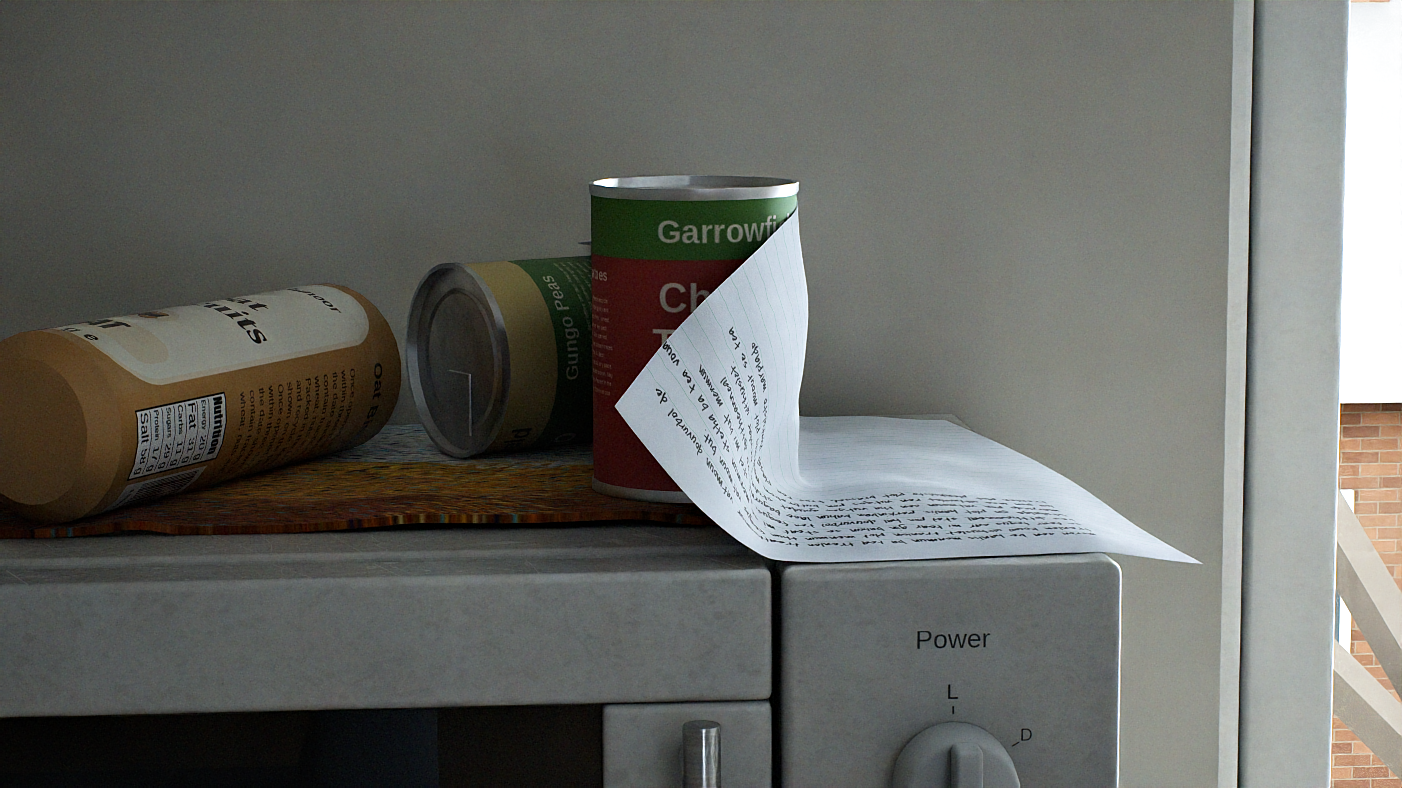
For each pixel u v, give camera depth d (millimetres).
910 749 933
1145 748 1319
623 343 1023
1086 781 948
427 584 921
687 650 931
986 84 1272
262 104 1248
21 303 1251
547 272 1118
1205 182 1286
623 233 1017
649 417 934
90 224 1249
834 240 1276
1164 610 1311
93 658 916
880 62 1267
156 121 1245
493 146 1259
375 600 921
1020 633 939
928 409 1290
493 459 1119
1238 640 1494
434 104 1254
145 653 917
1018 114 1275
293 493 1045
